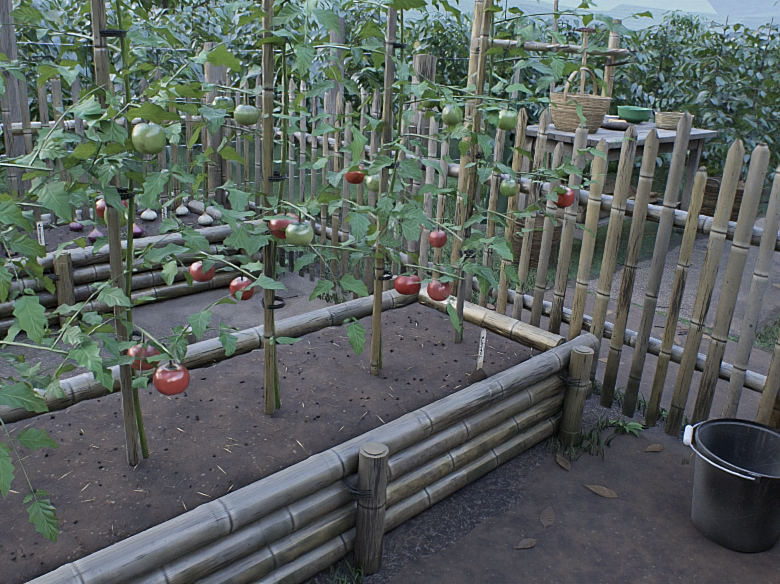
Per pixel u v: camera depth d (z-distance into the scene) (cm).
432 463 191.7
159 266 327.1
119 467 158.9
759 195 201.6
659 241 225.7
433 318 256.1
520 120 254.6
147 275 324.6
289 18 134.3
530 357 230.7
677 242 497.4
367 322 250.4
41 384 121.4
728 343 324.0
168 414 182.2
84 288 304.9
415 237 152.8
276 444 173.1
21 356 142.3
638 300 374.4
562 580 172.7
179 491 153.4
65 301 292.7
